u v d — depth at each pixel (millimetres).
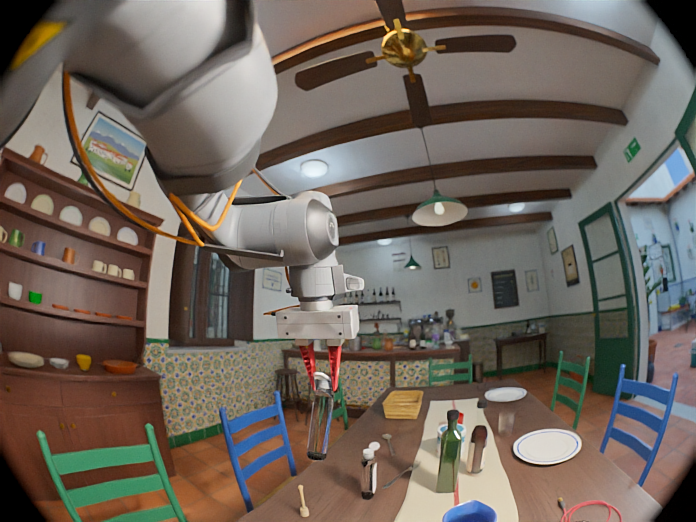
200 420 1818
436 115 1666
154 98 79
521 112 1413
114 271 1217
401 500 440
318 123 1938
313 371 431
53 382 479
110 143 1182
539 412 775
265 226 306
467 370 3761
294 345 3387
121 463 294
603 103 1036
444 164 2495
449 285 4776
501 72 1214
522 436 628
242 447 737
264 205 327
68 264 816
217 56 77
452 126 1919
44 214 616
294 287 403
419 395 1301
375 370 2880
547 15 553
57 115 592
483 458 492
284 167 2560
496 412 938
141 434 928
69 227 821
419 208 1466
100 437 637
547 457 426
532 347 3839
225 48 82
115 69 51
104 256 1217
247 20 82
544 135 1759
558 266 3387
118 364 1103
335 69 970
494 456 561
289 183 2892
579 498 189
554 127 1605
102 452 259
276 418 2706
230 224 304
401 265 5225
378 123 1838
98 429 650
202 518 690
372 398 2806
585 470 271
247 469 698
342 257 5762
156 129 99
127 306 1383
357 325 434
